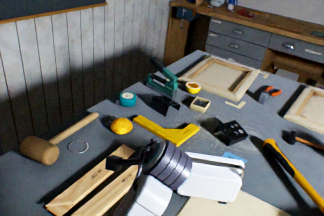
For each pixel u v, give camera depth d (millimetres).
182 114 1108
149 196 427
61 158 831
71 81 2134
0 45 1566
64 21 1870
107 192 723
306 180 817
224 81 1406
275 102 1282
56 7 1758
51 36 1828
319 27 2651
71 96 2194
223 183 707
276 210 757
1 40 1560
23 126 1910
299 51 2430
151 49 2934
